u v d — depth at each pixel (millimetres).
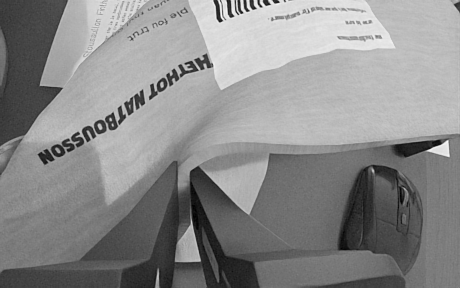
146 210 89
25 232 108
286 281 52
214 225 85
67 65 243
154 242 77
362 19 125
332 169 299
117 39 128
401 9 135
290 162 288
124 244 75
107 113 126
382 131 105
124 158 129
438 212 332
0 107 222
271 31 123
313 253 63
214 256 85
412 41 126
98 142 125
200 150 100
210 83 127
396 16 131
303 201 286
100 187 125
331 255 57
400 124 107
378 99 110
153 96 129
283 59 119
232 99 121
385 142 106
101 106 125
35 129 119
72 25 248
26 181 112
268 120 106
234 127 105
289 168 287
